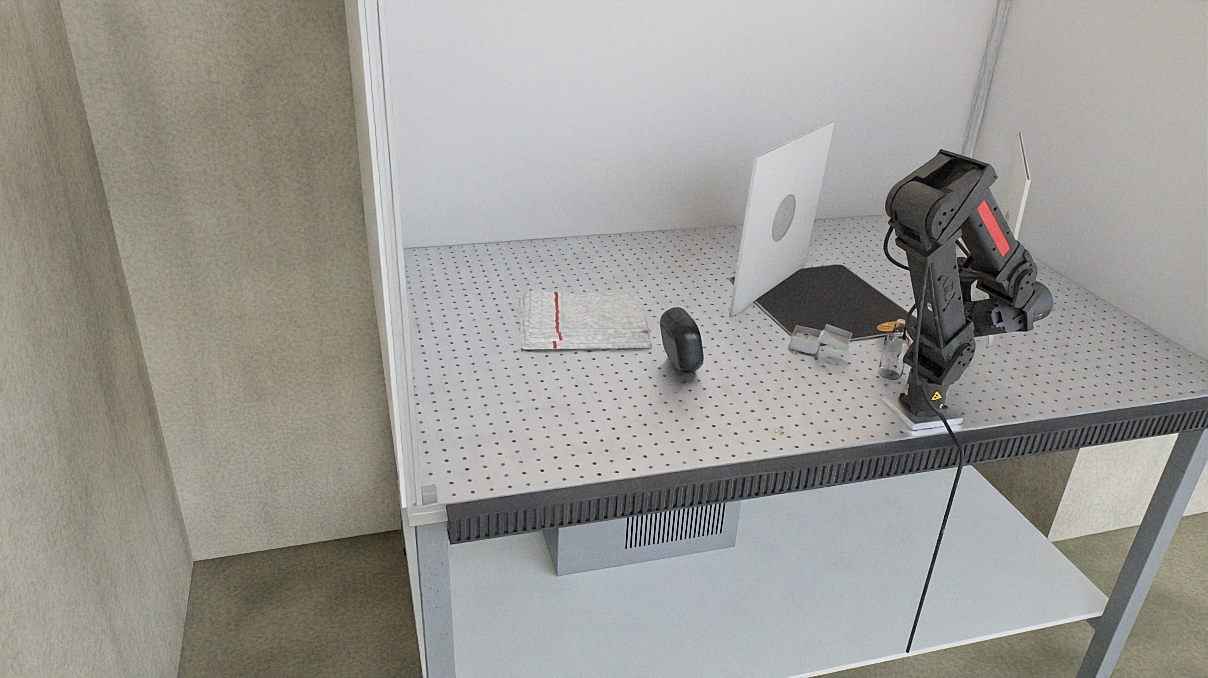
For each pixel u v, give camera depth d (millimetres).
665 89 1889
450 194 1873
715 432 1354
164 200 1767
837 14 1912
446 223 1901
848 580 1883
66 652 1250
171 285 1850
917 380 1286
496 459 1275
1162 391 1511
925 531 2028
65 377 1375
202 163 1754
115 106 1664
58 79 1507
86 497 1413
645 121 1911
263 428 2065
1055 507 2316
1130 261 1745
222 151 1753
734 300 1667
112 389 1630
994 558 1959
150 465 1855
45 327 1309
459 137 1821
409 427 1124
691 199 2030
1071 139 1857
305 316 1964
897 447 1344
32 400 1225
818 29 1917
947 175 1242
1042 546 2000
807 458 1311
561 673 1645
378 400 2115
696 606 1802
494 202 1908
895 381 1505
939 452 1356
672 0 1804
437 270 1815
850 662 1693
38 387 1254
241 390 2005
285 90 1733
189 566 2130
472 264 1847
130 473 1691
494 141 1844
